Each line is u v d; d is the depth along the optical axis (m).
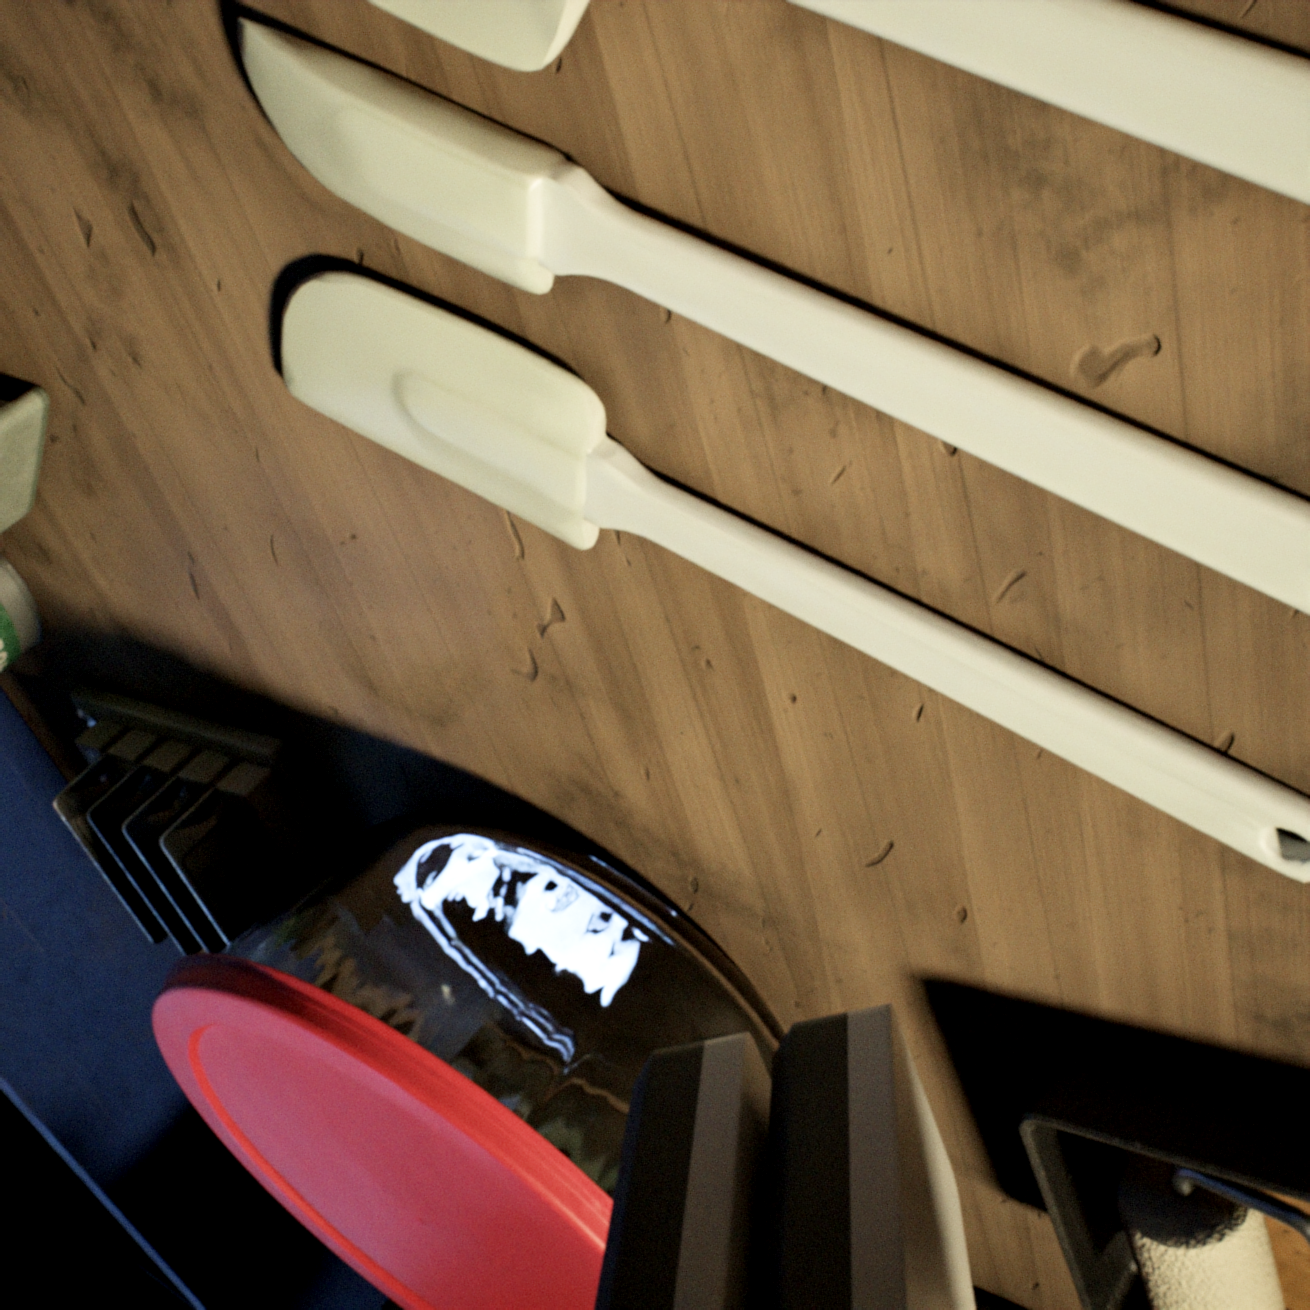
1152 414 0.250
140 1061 0.729
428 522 0.386
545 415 0.320
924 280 0.257
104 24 0.329
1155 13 0.203
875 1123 0.095
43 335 0.431
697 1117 0.101
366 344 0.339
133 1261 1.692
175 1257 0.766
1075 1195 0.389
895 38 0.221
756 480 0.311
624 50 0.260
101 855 0.566
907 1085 0.104
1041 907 0.351
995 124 0.232
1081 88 0.212
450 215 0.290
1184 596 0.270
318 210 0.331
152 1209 0.750
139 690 0.562
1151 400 0.248
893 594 0.307
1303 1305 0.388
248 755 0.525
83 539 0.504
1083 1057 0.369
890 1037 0.102
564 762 0.427
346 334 0.341
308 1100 0.436
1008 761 0.324
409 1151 0.414
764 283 0.266
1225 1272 0.347
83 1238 3.668
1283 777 0.285
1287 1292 0.388
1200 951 0.330
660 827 0.421
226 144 0.333
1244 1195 0.335
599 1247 0.371
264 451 0.407
